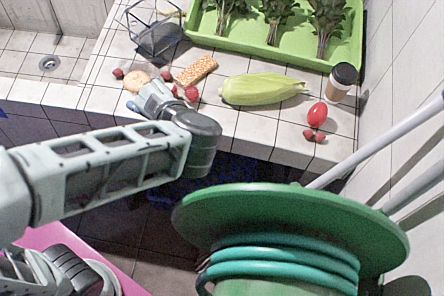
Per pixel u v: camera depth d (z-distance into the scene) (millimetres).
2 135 1078
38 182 346
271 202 418
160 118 586
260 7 919
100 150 405
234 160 1760
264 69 924
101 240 1651
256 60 929
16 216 339
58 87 887
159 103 604
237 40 882
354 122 902
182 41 933
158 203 1588
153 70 906
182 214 518
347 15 983
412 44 648
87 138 417
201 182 1724
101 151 404
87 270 752
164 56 919
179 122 509
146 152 442
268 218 466
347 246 497
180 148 495
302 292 449
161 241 1660
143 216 1681
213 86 904
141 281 1618
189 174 551
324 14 874
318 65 906
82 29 1201
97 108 877
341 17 894
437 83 539
